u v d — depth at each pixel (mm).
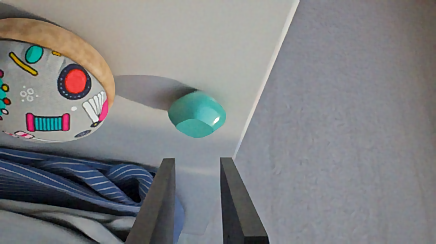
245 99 208
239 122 231
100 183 282
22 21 157
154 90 208
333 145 613
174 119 202
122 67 193
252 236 67
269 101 641
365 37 756
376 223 553
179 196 366
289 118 628
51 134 172
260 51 173
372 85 692
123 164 297
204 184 331
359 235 540
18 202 280
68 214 268
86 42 171
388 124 651
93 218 288
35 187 312
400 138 639
